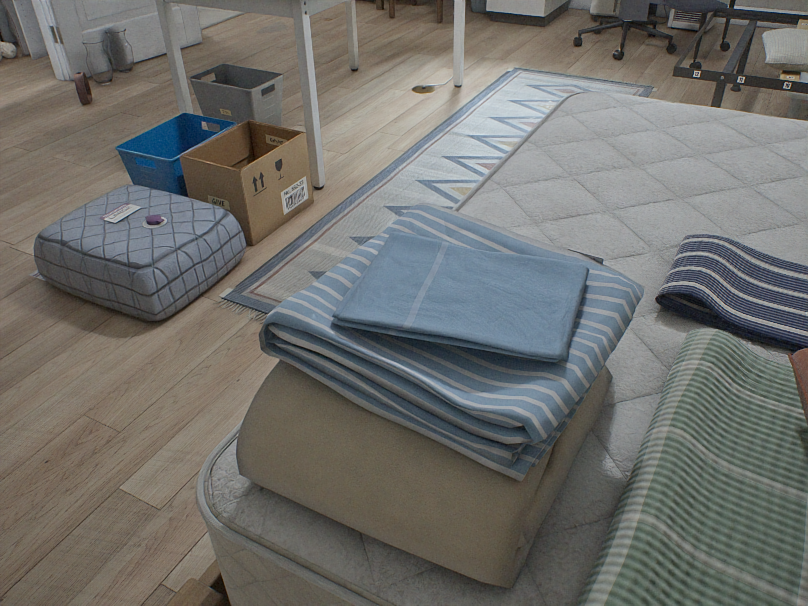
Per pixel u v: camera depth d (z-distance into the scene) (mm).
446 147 3008
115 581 1373
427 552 667
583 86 3580
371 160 2930
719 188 1339
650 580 631
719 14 3347
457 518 639
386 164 2895
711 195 1318
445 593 677
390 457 685
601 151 1482
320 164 2664
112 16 3889
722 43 3988
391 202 2611
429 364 690
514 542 626
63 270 2094
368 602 685
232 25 4742
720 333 903
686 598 634
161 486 1561
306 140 2489
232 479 798
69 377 1866
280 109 3139
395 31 4520
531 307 721
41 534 1466
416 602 678
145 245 2012
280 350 768
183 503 1522
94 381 1851
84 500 1535
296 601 761
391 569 702
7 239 2470
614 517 706
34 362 1921
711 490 729
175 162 2384
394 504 669
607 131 1572
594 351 685
